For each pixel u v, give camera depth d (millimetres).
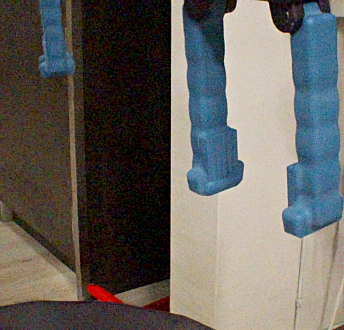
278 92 1023
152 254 1545
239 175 484
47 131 1476
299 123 392
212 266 1055
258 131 1021
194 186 473
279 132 1044
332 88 385
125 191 1465
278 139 1047
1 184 1771
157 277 1570
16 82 1576
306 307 1185
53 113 1436
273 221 1085
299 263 1144
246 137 1012
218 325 1081
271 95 1017
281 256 1116
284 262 1124
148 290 1538
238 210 1040
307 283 1169
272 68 1005
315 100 379
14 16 1528
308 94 380
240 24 955
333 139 393
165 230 1547
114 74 1380
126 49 1380
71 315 923
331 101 385
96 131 1392
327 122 388
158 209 1522
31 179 1595
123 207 1472
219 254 1042
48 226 1559
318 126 385
